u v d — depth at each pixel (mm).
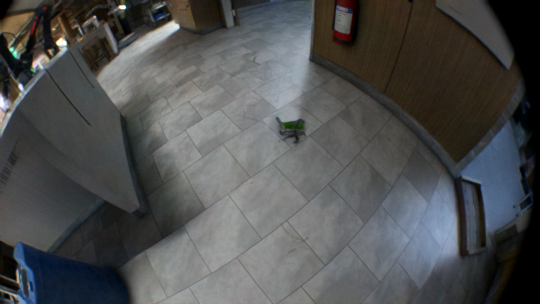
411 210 750
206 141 1171
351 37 952
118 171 839
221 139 1163
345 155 995
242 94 1372
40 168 504
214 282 734
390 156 946
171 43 2393
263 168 1020
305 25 2165
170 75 1740
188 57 1919
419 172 851
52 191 624
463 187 686
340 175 937
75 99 615
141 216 936
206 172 1051
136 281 739
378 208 804
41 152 327
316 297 641
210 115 1293
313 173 966
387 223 752
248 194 953
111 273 693
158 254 823
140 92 1677
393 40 751
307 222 837
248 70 1553
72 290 347
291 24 2210
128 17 6755
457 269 438
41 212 593
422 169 856
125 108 1573
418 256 605
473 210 568
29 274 181
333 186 912
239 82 1465
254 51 1760
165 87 1618
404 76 848
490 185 569
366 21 822
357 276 653
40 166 500
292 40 1854
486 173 641
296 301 646
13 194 360
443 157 817
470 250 405
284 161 1026
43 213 610
